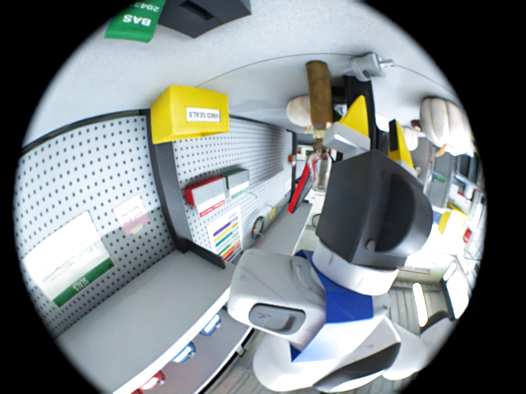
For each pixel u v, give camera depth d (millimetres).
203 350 331
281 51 88
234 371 1081
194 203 390
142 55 53
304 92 212
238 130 551
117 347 100
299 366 63
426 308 811
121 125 192
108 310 167
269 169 893
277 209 1174
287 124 696
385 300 57
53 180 81
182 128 182
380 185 52
